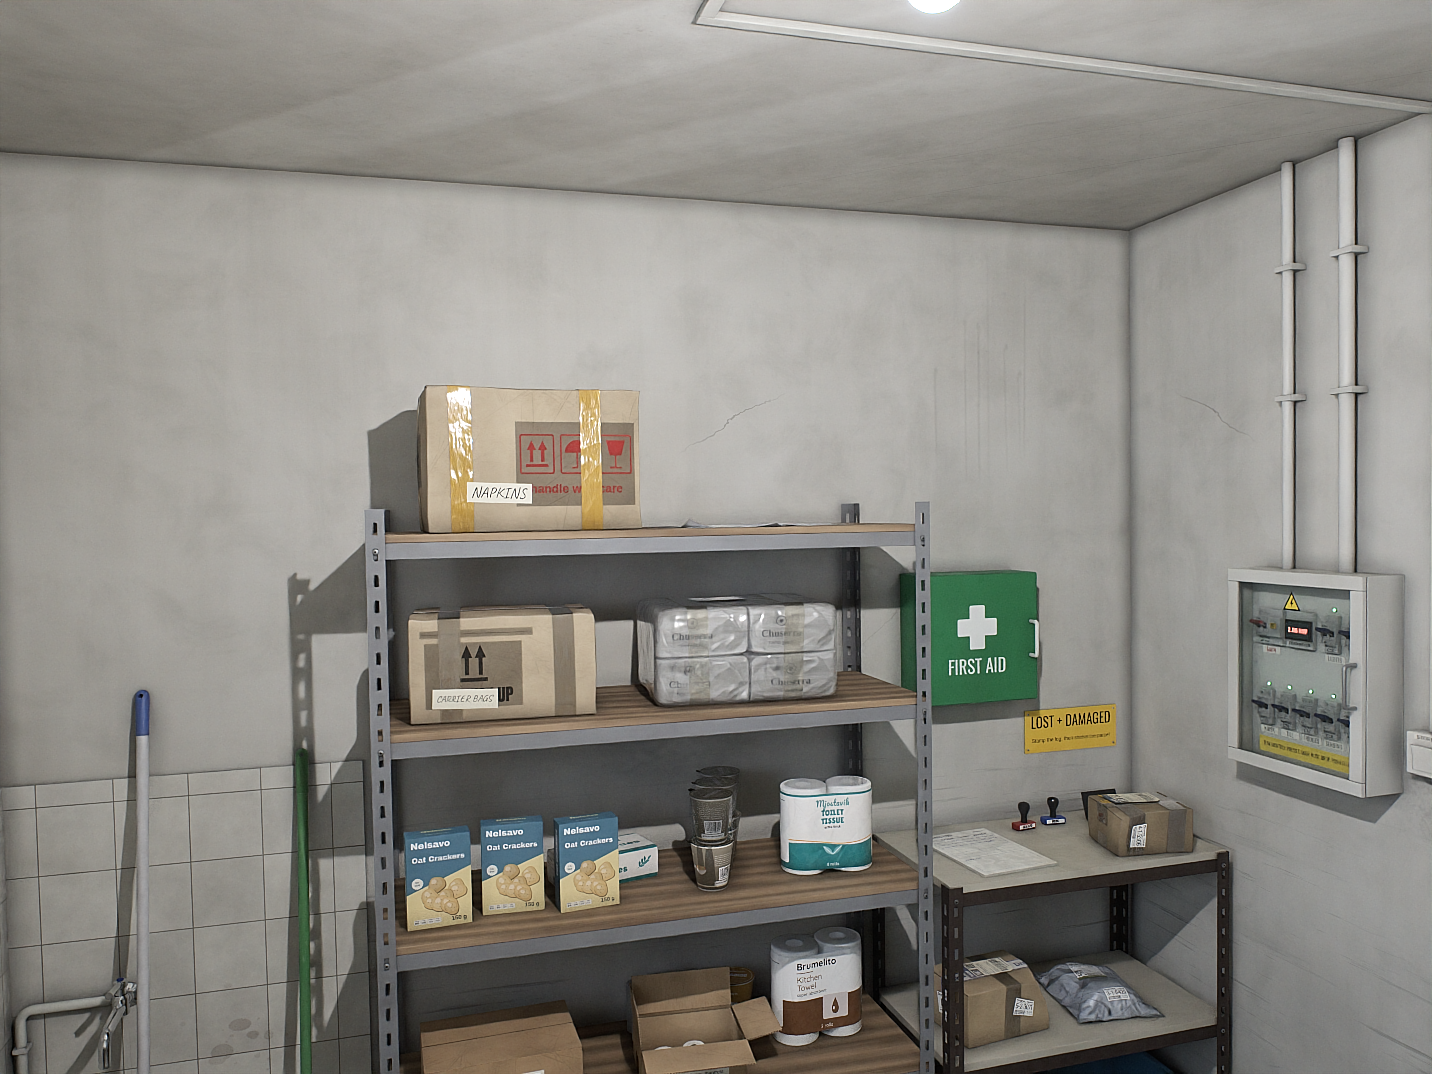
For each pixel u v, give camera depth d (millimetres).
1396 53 1802
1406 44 1767
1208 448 2681
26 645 2212
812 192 2554
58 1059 2241
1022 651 2747
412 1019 2456
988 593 2714
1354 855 2284
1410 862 2153
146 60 1753
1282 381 2394
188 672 2302
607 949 2584
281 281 2335
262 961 2352
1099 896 2986
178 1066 2308
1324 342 2329
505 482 2102
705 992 2443
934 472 2804
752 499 2661
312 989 2384
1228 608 2476
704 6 1579
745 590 2662
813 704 2260
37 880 2221
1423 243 2093
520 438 2108
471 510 2083
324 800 2381
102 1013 2263
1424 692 2115
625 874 2360
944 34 1709
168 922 2296
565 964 2556
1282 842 2477
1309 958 2408
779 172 2399
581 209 2520
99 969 2259
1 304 2183
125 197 2243
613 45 1730
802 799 2382
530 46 1729
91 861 2250
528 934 2093
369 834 2418
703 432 2620
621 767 2583
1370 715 2135
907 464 2781
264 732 2349
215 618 2315
